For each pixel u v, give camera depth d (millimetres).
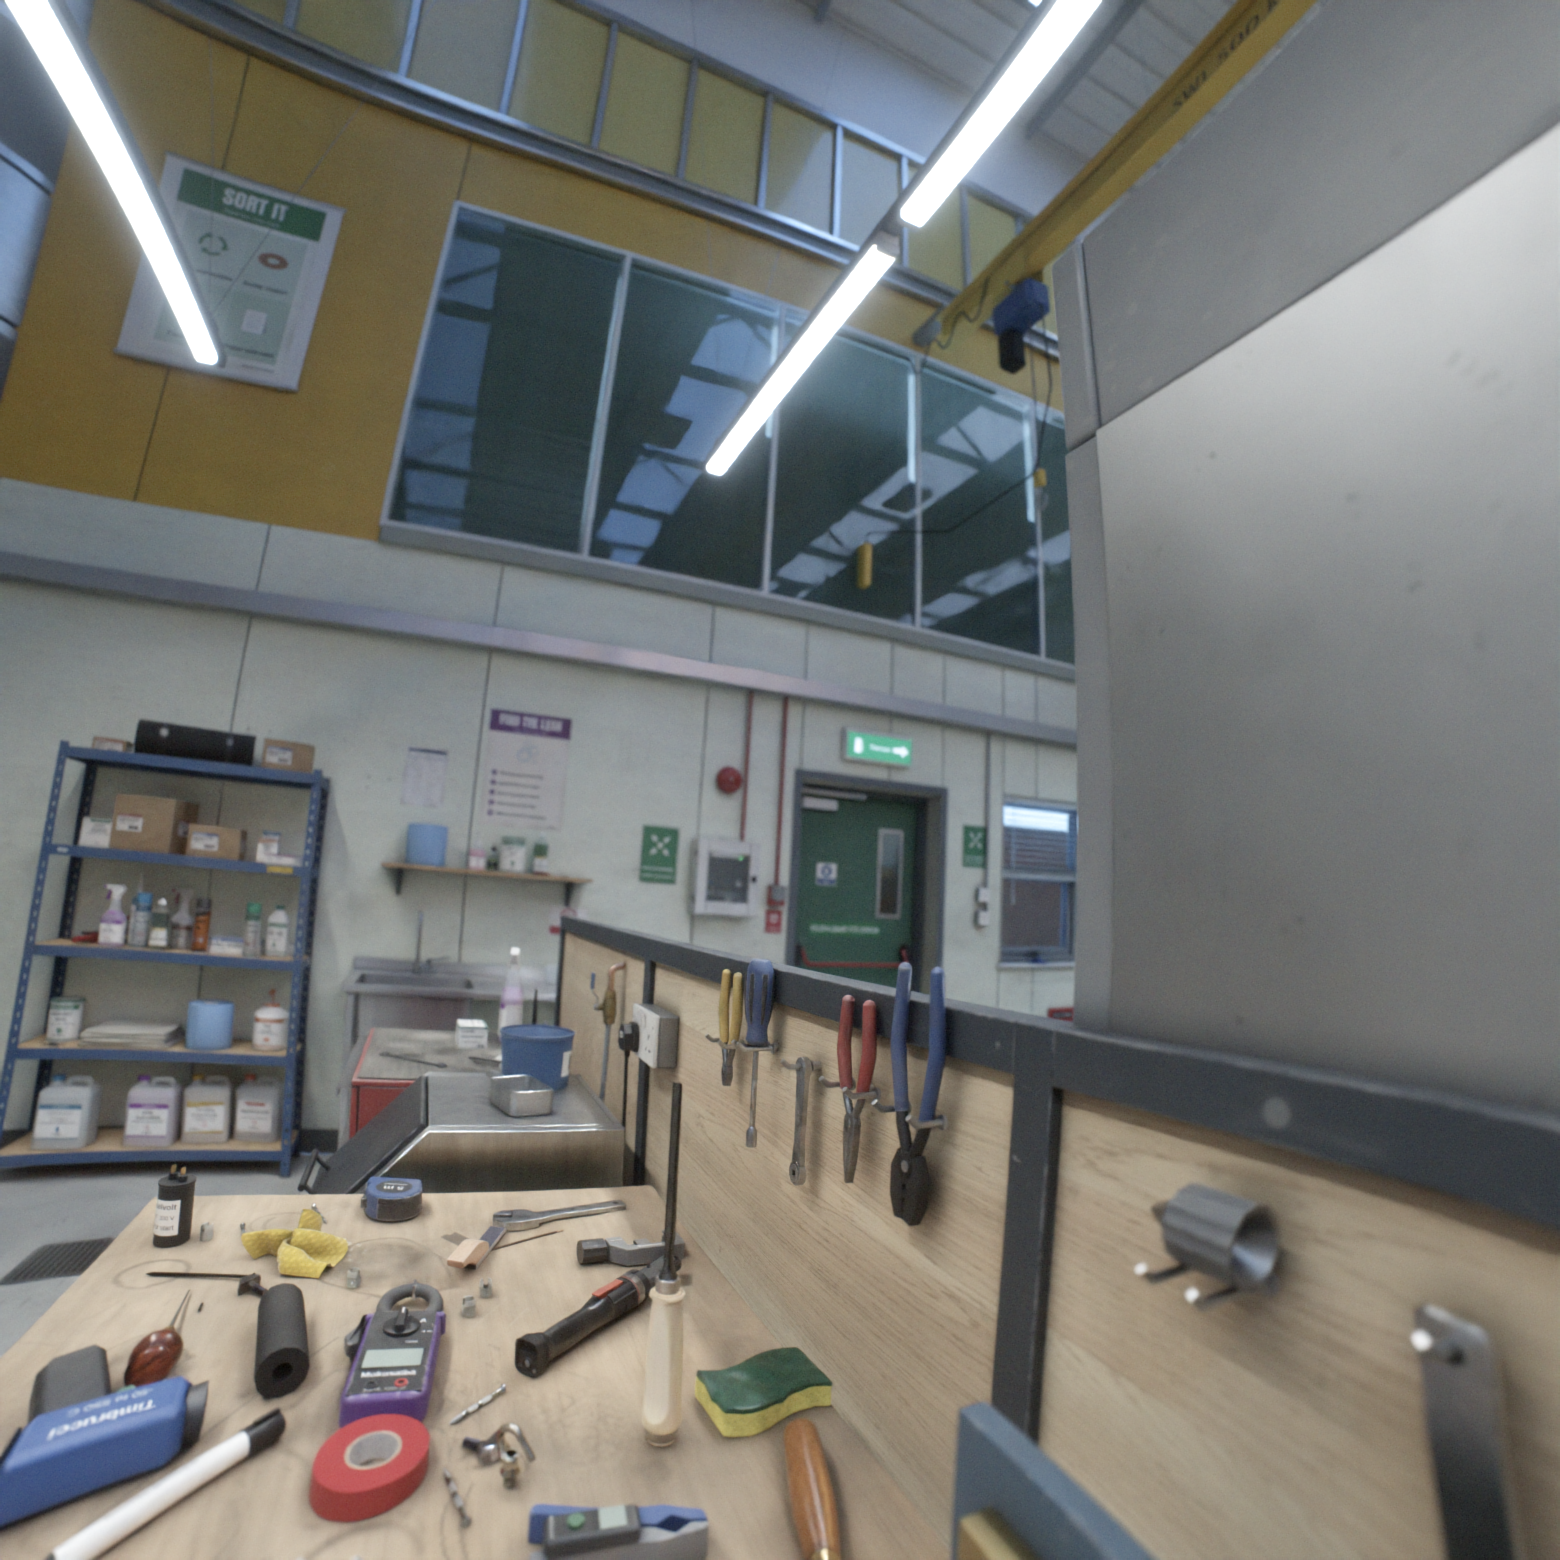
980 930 5036
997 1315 517
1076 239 6431
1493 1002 297
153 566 3359
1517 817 297
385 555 3827
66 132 3390
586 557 4263
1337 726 378
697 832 4368
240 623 3503
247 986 3338
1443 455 336
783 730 4607
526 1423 574
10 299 3185
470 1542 455
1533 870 290
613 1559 437
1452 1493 266
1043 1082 517
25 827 3032
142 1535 450
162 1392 514
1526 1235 270
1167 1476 387
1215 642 456
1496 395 317
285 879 3468
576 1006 2096
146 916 3002
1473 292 329
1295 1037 378
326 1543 448
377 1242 867
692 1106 1179
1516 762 300
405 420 3931
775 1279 861
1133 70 5880
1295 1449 332
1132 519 527
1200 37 5638
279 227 3717
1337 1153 329
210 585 3376
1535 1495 263
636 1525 443
